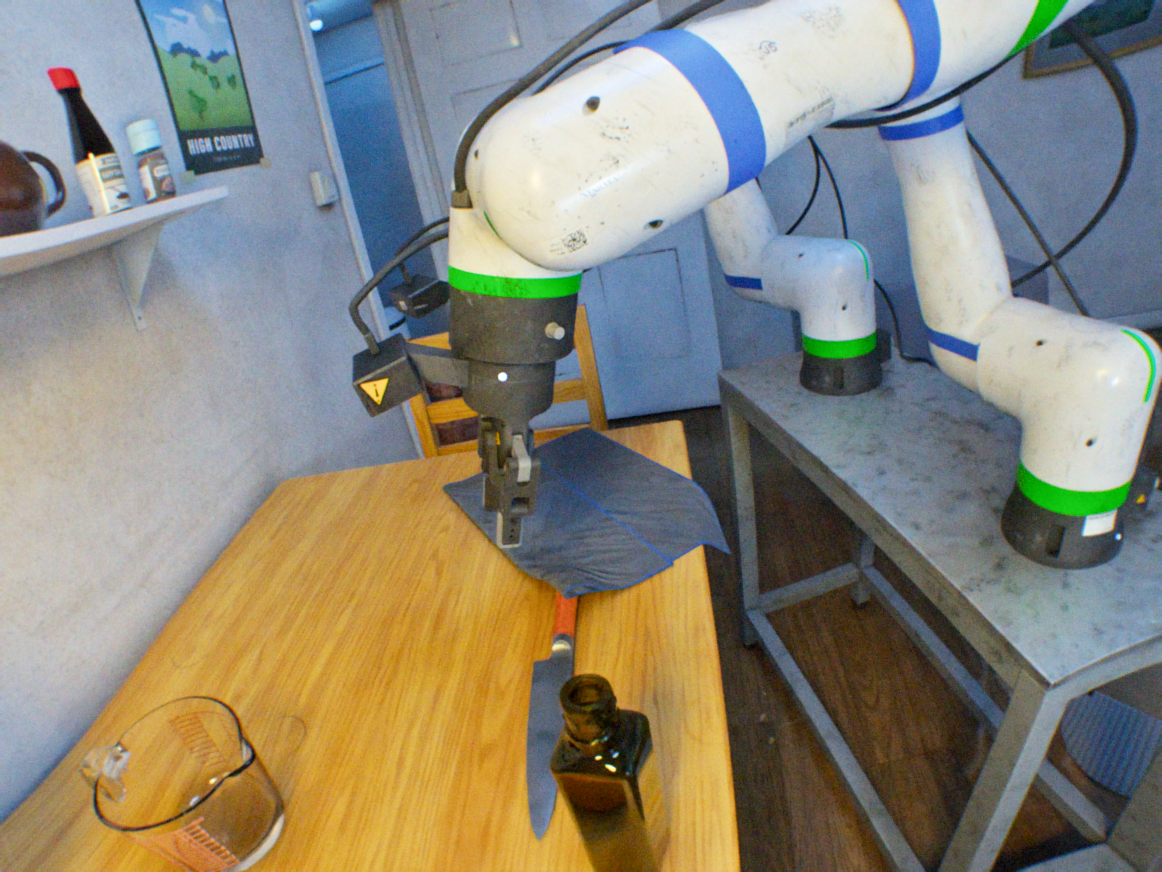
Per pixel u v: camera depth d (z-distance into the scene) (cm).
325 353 145.4
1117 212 231.9
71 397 70.2
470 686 61.3
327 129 151.2
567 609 65.8
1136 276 243.5
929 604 147.3
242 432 110.4
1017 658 48.5
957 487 73.2
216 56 104.3
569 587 66.8
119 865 44.3
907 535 68.2
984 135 226.4
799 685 121.6
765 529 195.3
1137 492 54.7
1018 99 217.0
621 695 56.5
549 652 63.7
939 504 71.4
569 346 50.3
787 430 97.3
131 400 82.3
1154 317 250.0
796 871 95.5
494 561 80.3
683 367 275.5
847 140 238.5
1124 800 88.4
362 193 393.1
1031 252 246.6
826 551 178.4
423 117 242.9
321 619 75.8
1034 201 235.6
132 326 83.4
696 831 41.7
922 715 118.2
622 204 31.3
